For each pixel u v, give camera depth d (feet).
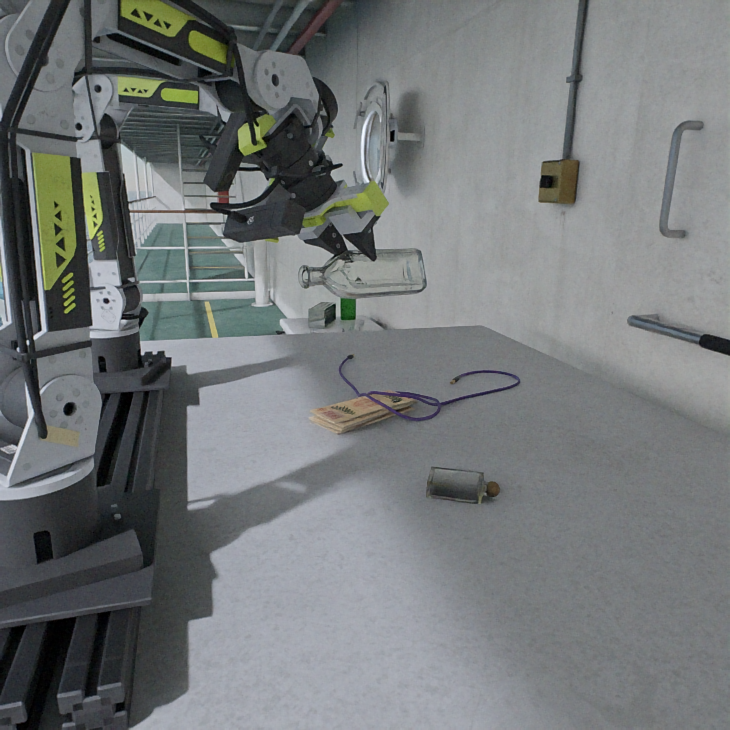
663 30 3.886
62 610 1.470
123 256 3.166
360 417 3.042
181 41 1.680
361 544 2.037
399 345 4.732
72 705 1.261
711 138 3.591
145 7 1.566
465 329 5.340
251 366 4.091
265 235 2.180
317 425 3.074
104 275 3.111
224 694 1.420
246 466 2.601
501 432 3.025
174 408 3.277
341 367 4.081
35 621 1.450
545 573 1.898
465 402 3.455
